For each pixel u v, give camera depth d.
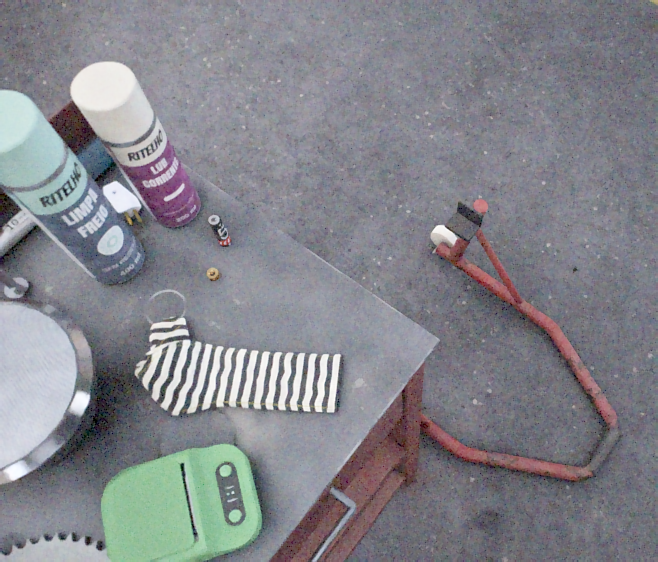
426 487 1.484
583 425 1.550
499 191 1.794
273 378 0.680
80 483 0.642
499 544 1.441
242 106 1.877
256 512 0.607
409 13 2.034
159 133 0.636
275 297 0.724
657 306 1.675
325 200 1.766
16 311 0.598
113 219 0.655
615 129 1.887
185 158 1.803
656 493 1.494
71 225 0.610
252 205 1.753
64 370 0.578
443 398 1.565
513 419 1.550
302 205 1.757
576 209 1.779
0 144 0.510
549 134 1.873
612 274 1.706
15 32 1.956
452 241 1.649
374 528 1.446
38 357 0.573
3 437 0.547
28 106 0.525
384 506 1.334
